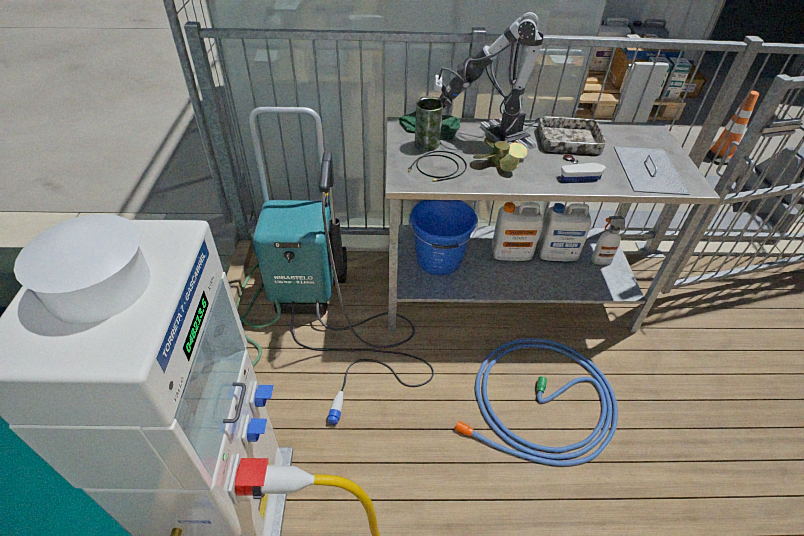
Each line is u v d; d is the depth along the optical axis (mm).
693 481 1855
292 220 2109
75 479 1049
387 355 2227
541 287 2243
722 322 2410
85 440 925
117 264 830
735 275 2515
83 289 808
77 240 821
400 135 2023
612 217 2188
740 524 1748
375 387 2110
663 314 2437
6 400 824
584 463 1897
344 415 2015
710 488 1837
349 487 1292
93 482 1061
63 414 857
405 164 1875
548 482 1842
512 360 2225
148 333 847
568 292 2225
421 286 2228
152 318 870
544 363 2217
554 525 1735
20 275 807
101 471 1021
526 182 1813
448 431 1977
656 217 2841
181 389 932
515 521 1742
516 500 1809
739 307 2483
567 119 2063
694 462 1908
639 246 2777
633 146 2012
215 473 1129
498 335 2322
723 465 1901
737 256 2751
